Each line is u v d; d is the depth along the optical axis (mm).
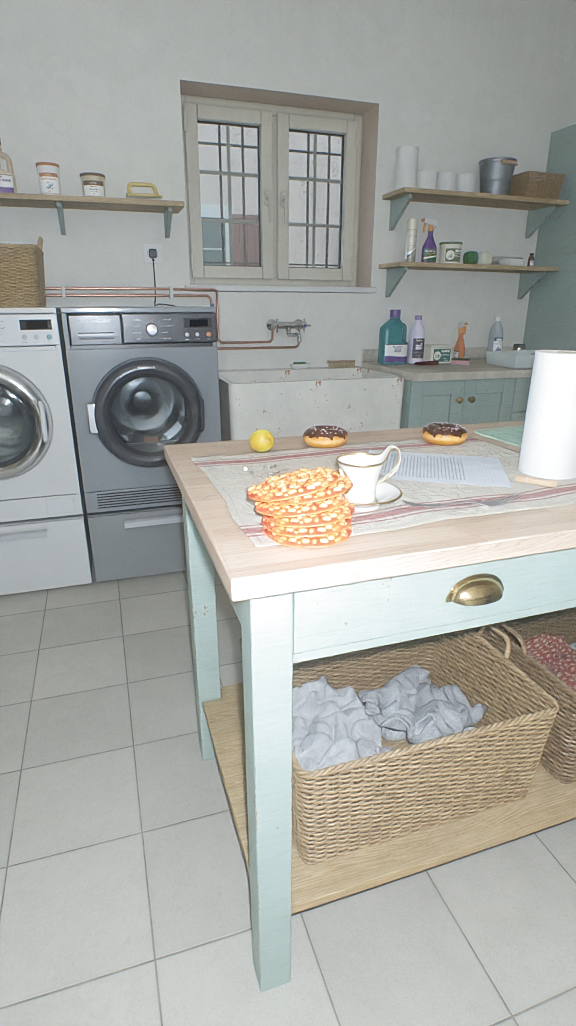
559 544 827
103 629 2181
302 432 2639
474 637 1353
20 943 1097
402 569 750
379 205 2959
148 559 2555
